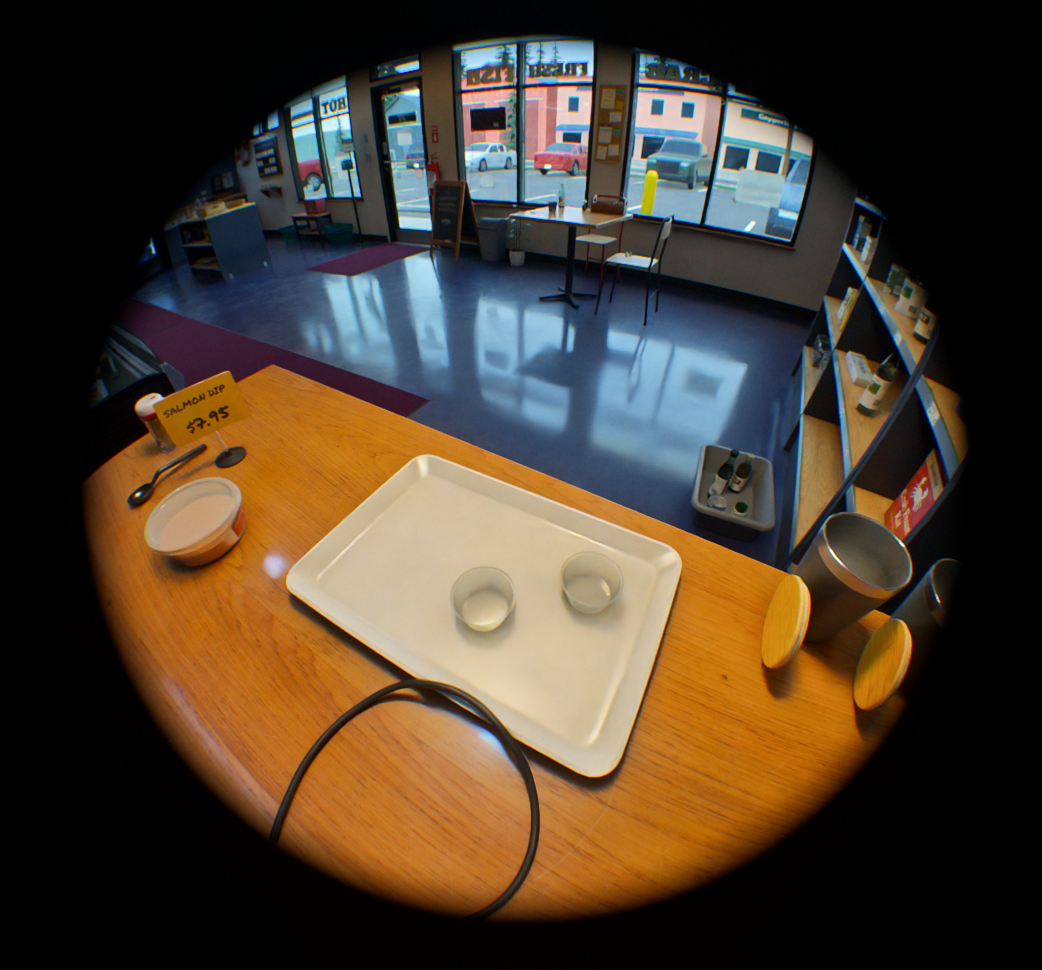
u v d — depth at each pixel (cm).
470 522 46.0
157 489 50.0
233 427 60.8
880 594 26.7
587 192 389.6
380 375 254.8
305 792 26.1
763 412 226.8
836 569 28.6
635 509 168.8
